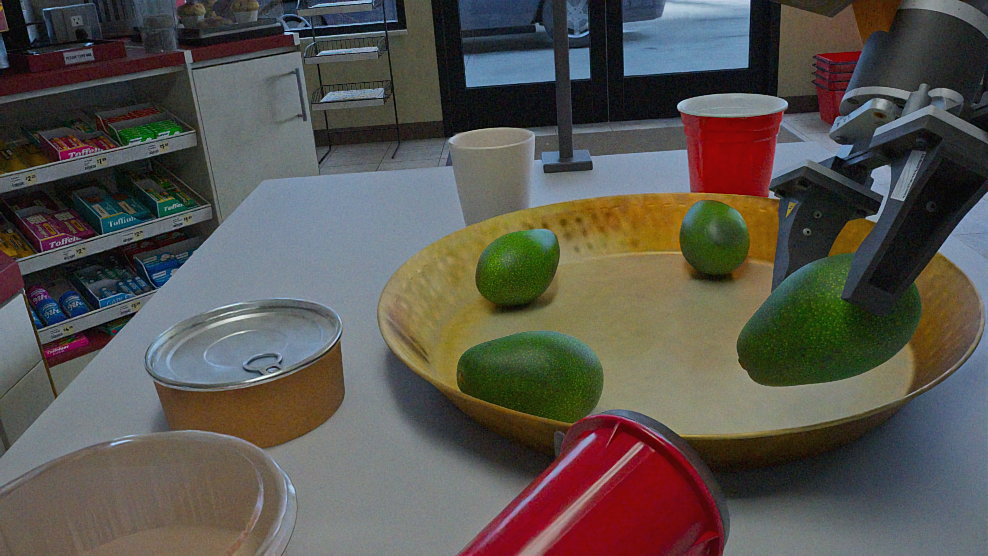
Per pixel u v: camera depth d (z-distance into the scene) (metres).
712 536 0.338
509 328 0.638
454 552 0.412
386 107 4.864
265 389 0.494
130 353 0.648
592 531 0.317
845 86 4.355
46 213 2.244
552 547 0.310
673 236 0.757
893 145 0.348
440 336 0.632
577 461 0.346
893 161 0.354
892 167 0.353
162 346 0.553
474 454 0.489
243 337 0.560
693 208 0.700
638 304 0.661
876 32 0.398
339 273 0.773
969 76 0.378
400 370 0.591
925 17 0.380
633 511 0.325
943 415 0.488
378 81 4.678
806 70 4.759
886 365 0.545
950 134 0.322
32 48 2.315
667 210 0.763
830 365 0.374
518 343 0.487
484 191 0.758
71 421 0.557
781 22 4.661
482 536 0.325
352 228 0.892
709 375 0.551
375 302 0.705
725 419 0.501
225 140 2.387
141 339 0.671
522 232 0.672
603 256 0.758
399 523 0.435
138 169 2.511
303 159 2.580
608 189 0.953
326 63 4.771
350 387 0.573
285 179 1.103
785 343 0.381
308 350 0.533
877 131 0.360
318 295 0.728
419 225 0.884
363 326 0.663
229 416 0.496
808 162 0.429
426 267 0.667
